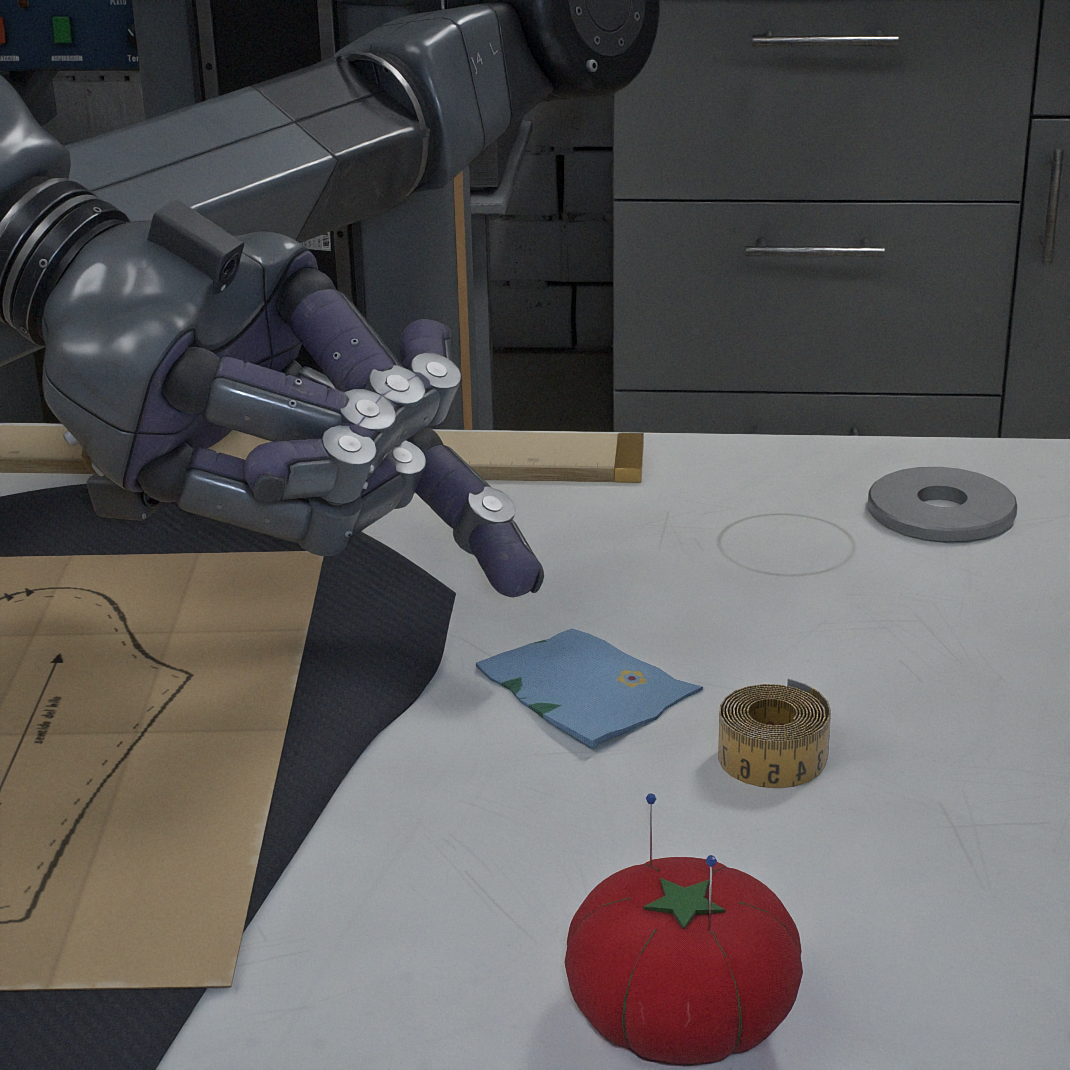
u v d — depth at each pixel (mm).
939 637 732
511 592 697
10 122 697
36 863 608
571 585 777
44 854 612
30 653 730
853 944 568
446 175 944
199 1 1334
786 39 2168
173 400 644
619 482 865
